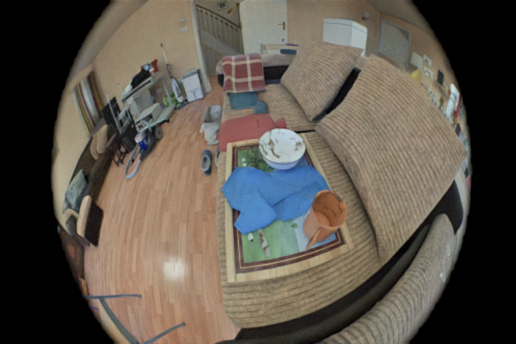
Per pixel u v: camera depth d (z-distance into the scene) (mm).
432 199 125
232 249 287
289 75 807
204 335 393
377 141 287
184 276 621
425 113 143
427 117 136
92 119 962
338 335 92
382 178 264
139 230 775
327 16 1426
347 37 675
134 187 1052
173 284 575
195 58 1773
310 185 381
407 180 205
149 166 1221
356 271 260
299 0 1237
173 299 510
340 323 127
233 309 238
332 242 288
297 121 670
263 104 685
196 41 1548
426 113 139
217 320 472
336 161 500
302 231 316
